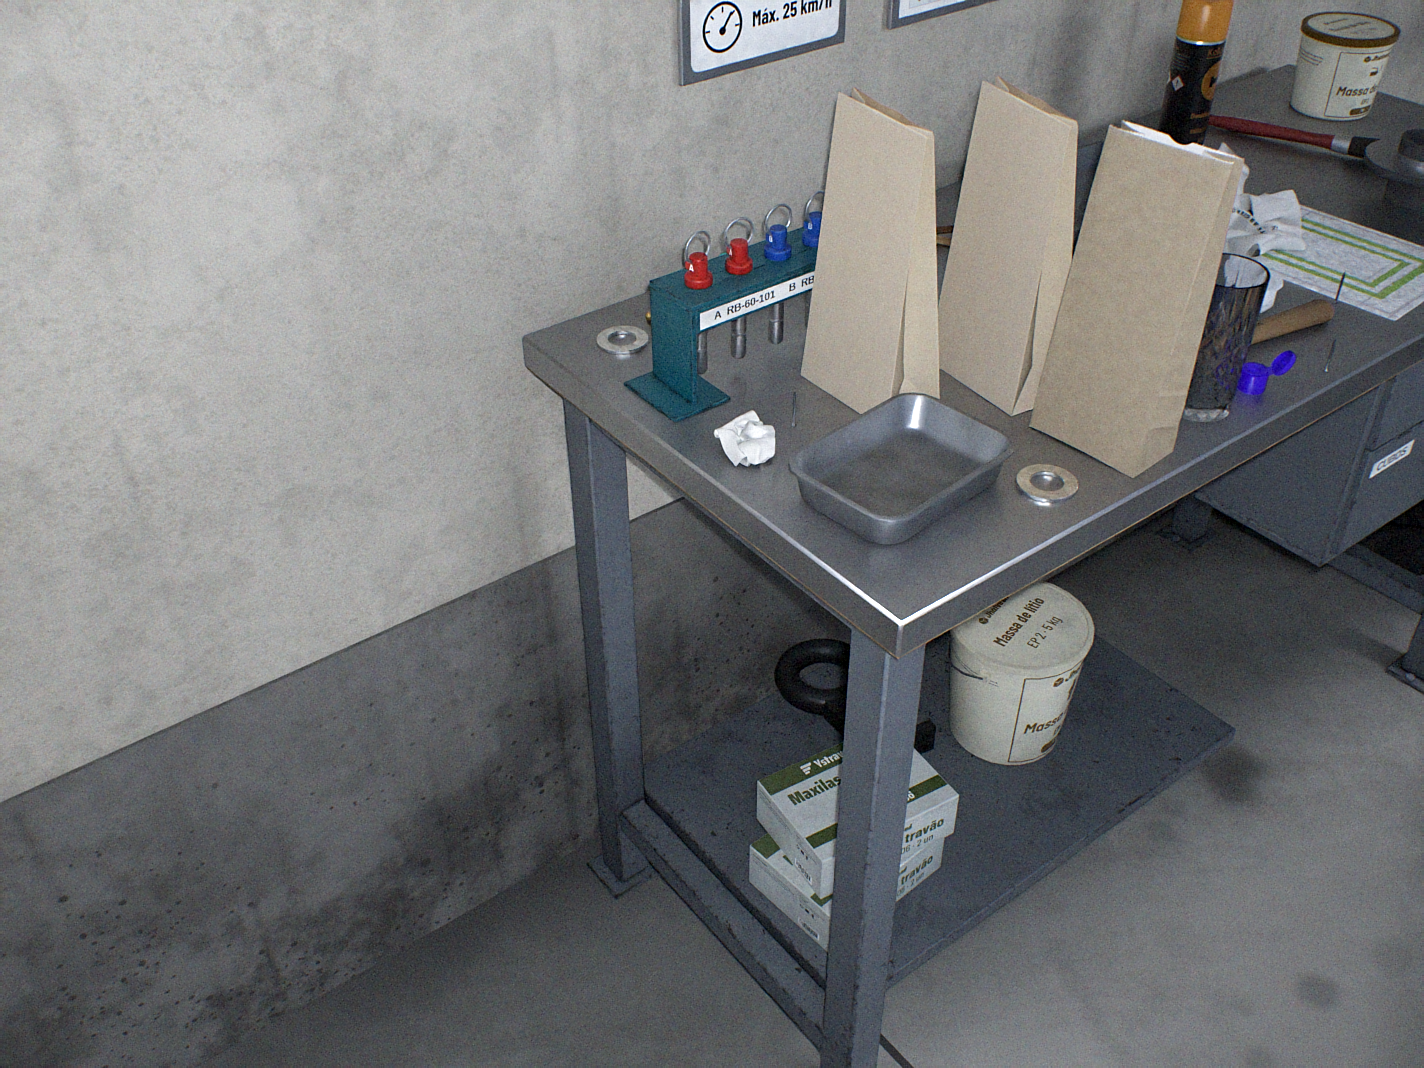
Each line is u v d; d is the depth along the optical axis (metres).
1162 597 2.497
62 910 1.519
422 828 1.818
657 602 1.887
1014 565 1.187
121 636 1.402
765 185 1.642
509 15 1.330
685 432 1.347
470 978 1.876
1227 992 1.850
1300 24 2.171
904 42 1.667
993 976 1.872
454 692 1.730
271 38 1.202
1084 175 1.819
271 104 1.230
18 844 1.442
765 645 2.093
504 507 1.637
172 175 1.207
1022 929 1.932
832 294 1.350
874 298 1.298
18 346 1.198
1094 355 1.270
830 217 1.321
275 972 1.779
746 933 1.740
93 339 1.235
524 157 1.418
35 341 1.204
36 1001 1.560
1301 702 2.282
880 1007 1.564
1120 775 1.932
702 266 1.330
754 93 1.563
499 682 1.771
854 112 1.250
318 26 1.222
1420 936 1.918
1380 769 2.164
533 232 1.470
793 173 1.660
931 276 1.273
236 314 1.308
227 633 1.481
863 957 1.471
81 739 1.433
